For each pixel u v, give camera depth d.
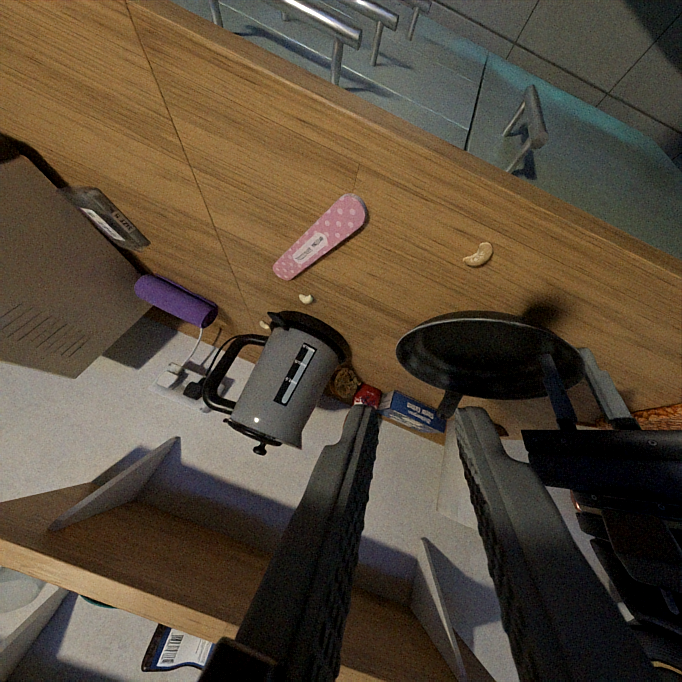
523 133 0.312
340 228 0.209
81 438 0.492
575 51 0.554
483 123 0.289
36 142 0.268
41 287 0.339
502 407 0.430
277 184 0.202
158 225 0.324
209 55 0.142
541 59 0.580
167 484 0.493
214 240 0.306
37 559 0.273
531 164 0.266
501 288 0.210
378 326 0.343
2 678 0.338
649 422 0.281
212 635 0.280
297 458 0.574
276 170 0.191
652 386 0.246
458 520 0.474
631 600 0.139
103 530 0.352
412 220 0.186
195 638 0.315
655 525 0.112
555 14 0.524
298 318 0.384
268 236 0.262
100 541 0.329
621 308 0.185
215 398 0.368
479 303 0.234
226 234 0.286
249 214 0.244
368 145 0.153
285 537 0.050
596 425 0.339
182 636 0.310
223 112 0.167
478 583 0.551
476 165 0.152
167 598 0.286
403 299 0.271
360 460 0.070
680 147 0.618
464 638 0.501
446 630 0.400
